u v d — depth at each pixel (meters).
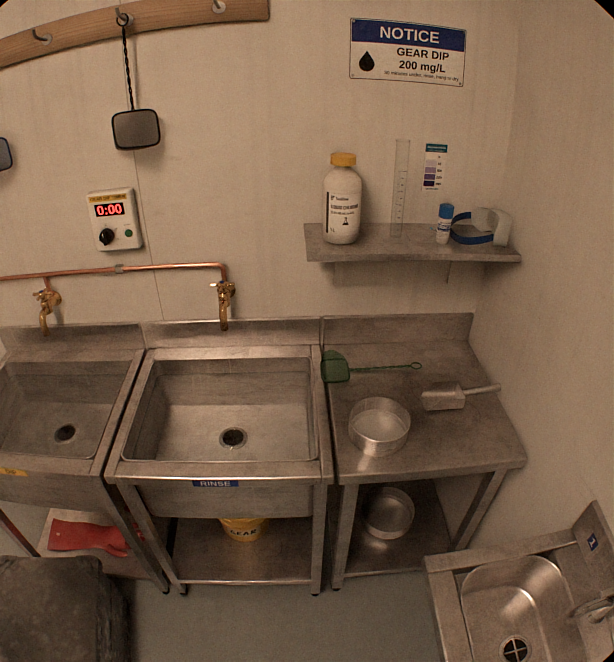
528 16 0.790
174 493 1.091
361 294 1.304
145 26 0.826
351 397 1.188
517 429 1.074
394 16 0.855
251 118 0.998
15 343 1.335
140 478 0.964
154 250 1.192
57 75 0.881
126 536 1.160
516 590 0.777
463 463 0.991
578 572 0.675
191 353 1.350
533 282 0.985
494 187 1.114
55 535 1.421
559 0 0.647
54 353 1.348
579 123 0.714
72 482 1.066
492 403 1.154
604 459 0.700
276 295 1.295
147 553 1.267
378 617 1.370
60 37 0.808
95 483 1.001
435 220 1.172
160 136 0.987
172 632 1.308
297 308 1.324
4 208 1.075
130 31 0.829
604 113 0.626
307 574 1.375
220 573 1.372
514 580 0.775
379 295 1.308
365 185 1.110
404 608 1.392
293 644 1.293
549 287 0.913
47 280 1.205
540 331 0.961
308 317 1.331
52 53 0.844
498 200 1.137
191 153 1.041
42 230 1.128
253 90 0.958
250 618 1.374
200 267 1.231
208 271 1.239
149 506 1.139
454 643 0.602
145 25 0.825
